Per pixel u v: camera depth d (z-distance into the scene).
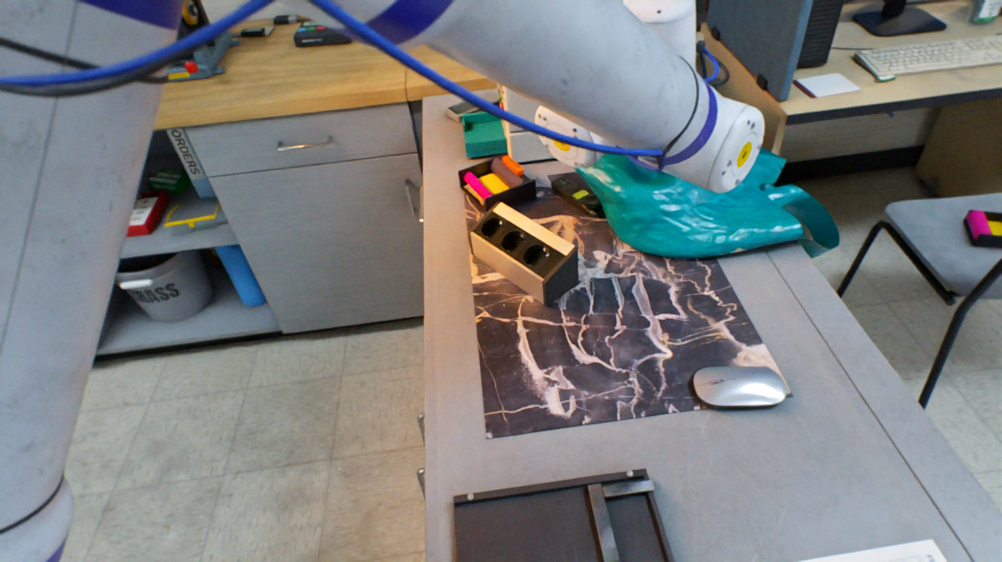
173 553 1.606
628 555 0.631
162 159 2.183
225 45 1.760
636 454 0.726
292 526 1.635
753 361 0.813
